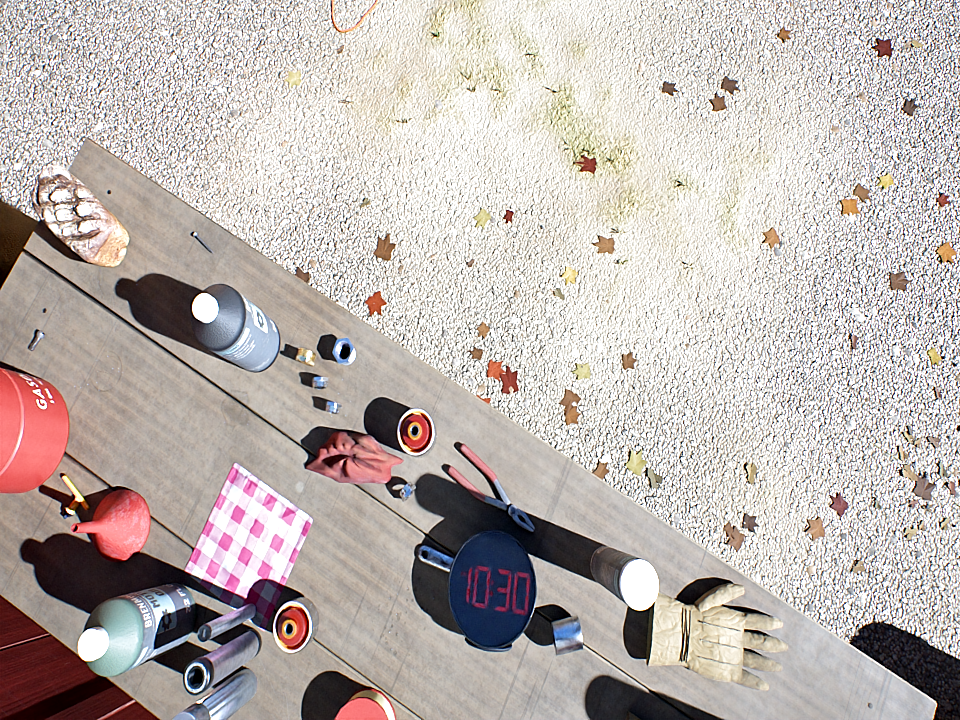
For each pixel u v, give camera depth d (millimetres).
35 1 2174
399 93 2088
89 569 982
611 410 1893
